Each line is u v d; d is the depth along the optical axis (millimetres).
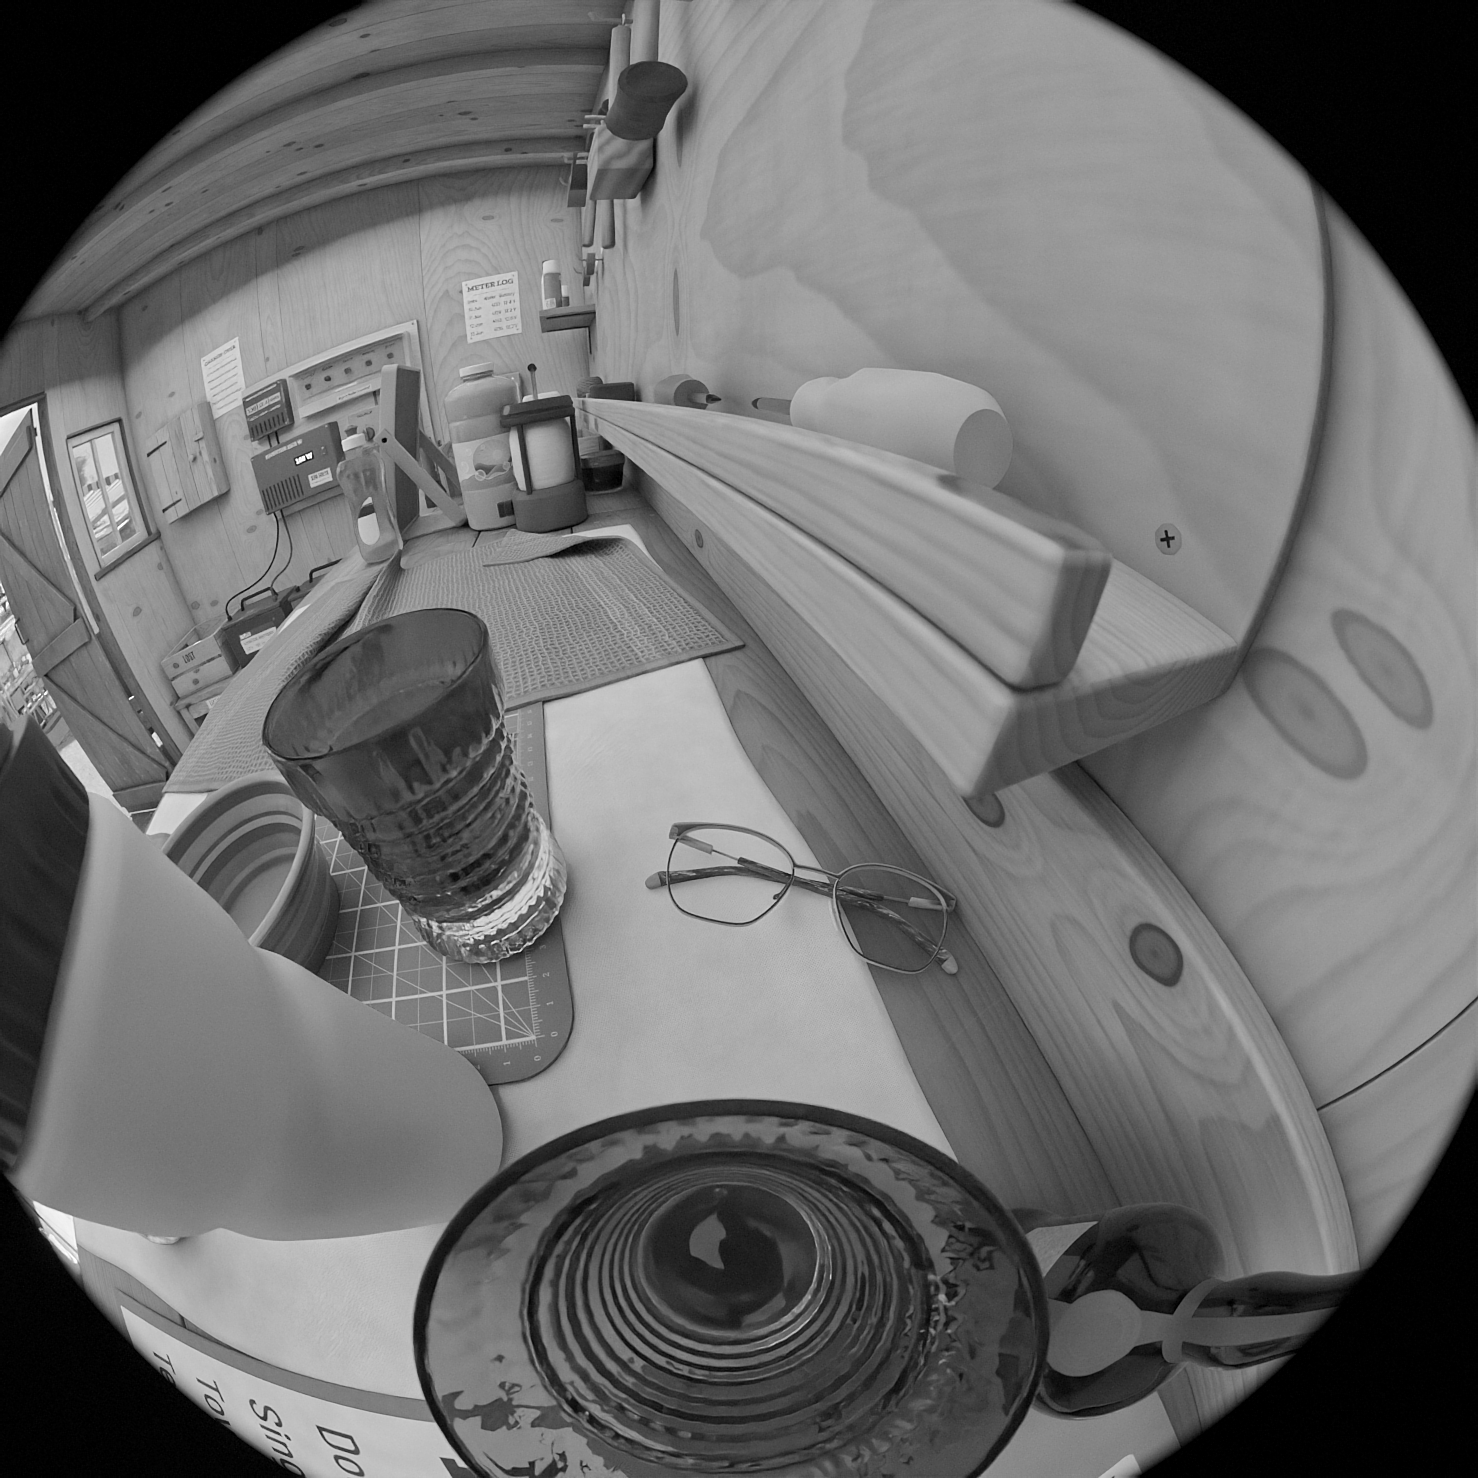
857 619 74
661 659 340
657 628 374
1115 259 51
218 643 1229
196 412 793
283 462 1129
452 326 1157
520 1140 128
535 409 488
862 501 63
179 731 1250
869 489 61
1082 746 60
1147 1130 86
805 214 149
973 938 183
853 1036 158
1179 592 81
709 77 123
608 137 234
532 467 546
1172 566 81
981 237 83
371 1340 52
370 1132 64
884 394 98
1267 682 68
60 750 1742
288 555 1441
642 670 330
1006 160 53
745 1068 152
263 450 1109
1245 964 76
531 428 513
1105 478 91
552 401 495
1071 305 72
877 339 153
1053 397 95
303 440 1119
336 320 936
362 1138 61
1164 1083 84
